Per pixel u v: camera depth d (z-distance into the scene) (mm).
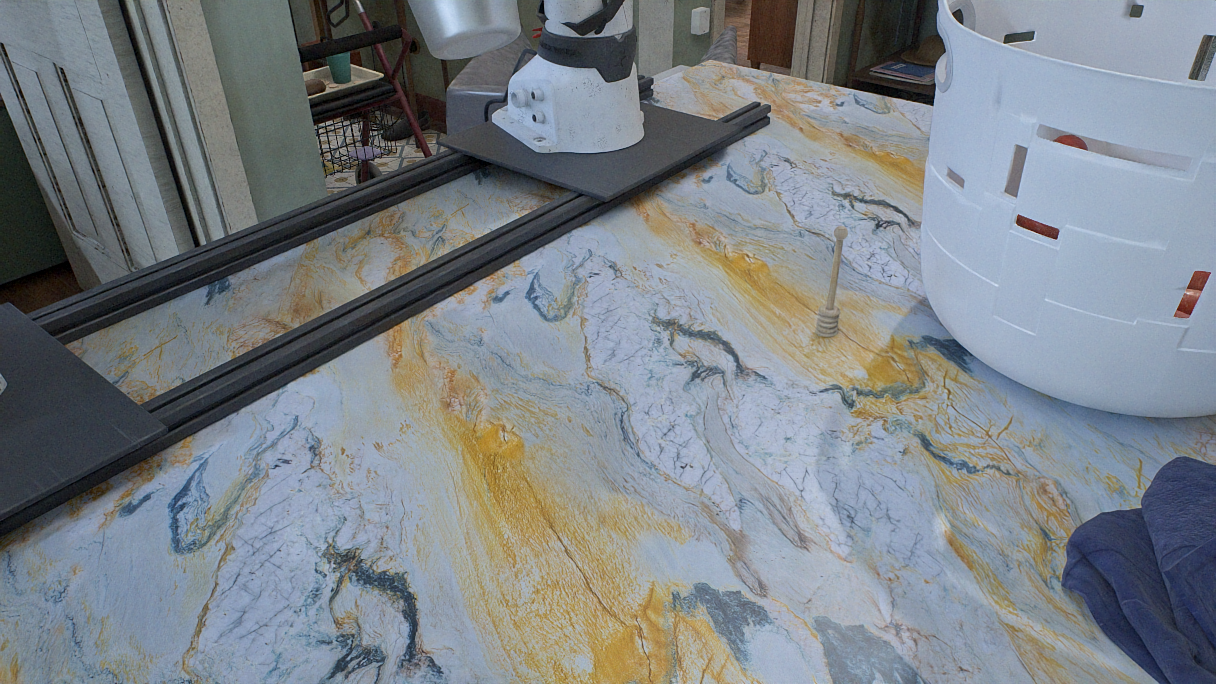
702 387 747
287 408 727
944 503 628
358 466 666
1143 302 603
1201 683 482
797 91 1418
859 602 555
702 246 965
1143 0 804
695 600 557
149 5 1683
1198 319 598
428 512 624
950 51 659
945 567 578
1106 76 539
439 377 762
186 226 2024
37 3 1918
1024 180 617
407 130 3784
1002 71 601
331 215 991
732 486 644
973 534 603
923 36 4413
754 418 711
